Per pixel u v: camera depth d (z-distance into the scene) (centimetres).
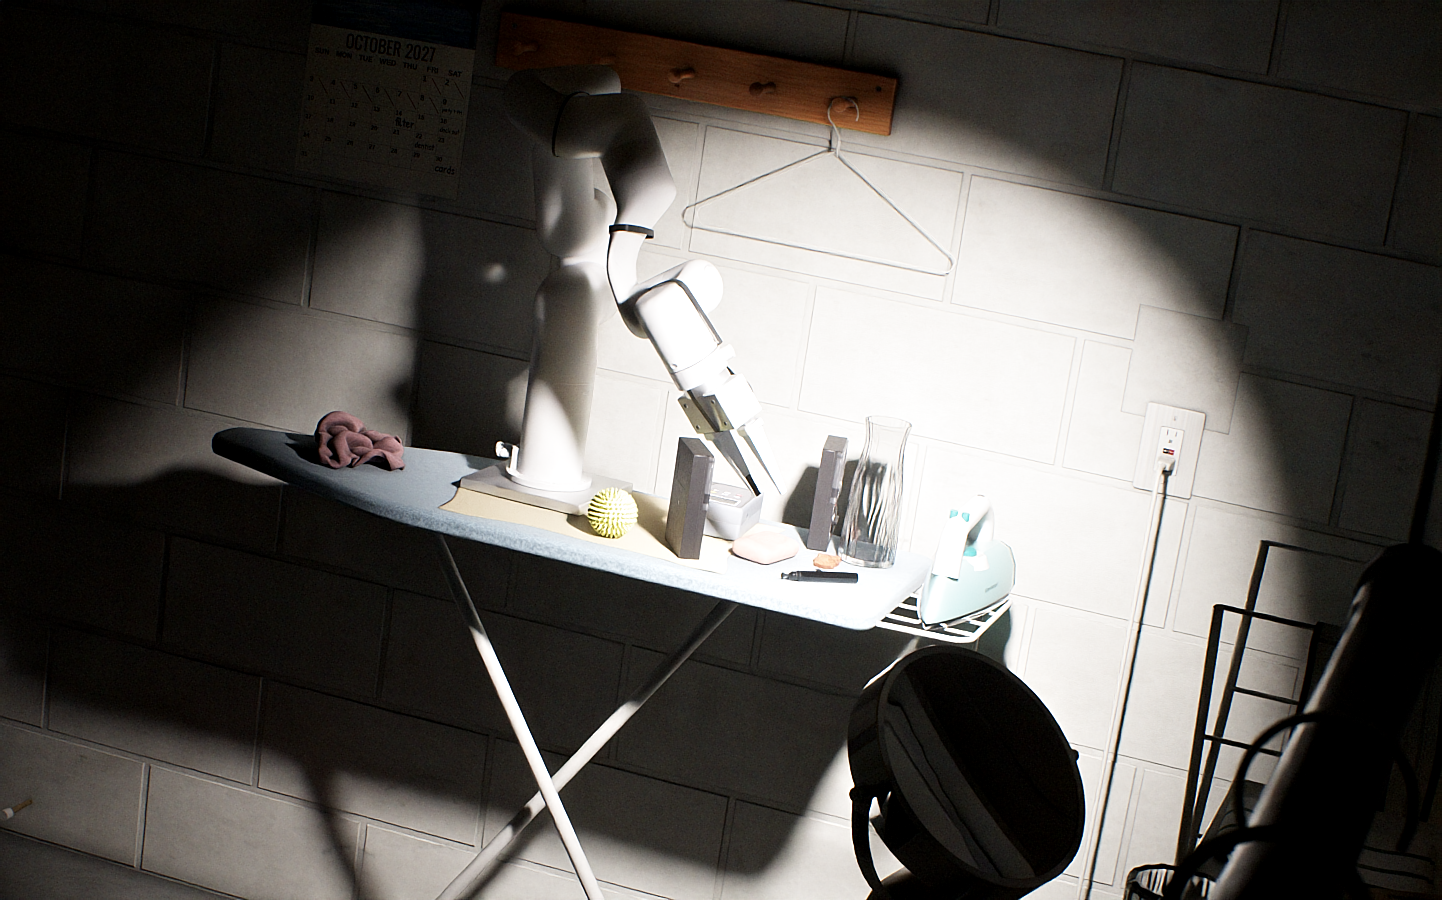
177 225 456.2
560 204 402.2
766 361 427.0
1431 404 394.4
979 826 206.2
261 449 419.0
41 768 488.8
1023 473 417.1
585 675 448.9
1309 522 404.2
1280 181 394.6
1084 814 212.3
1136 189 402.0
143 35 450.8
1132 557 414.2
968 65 406.3
